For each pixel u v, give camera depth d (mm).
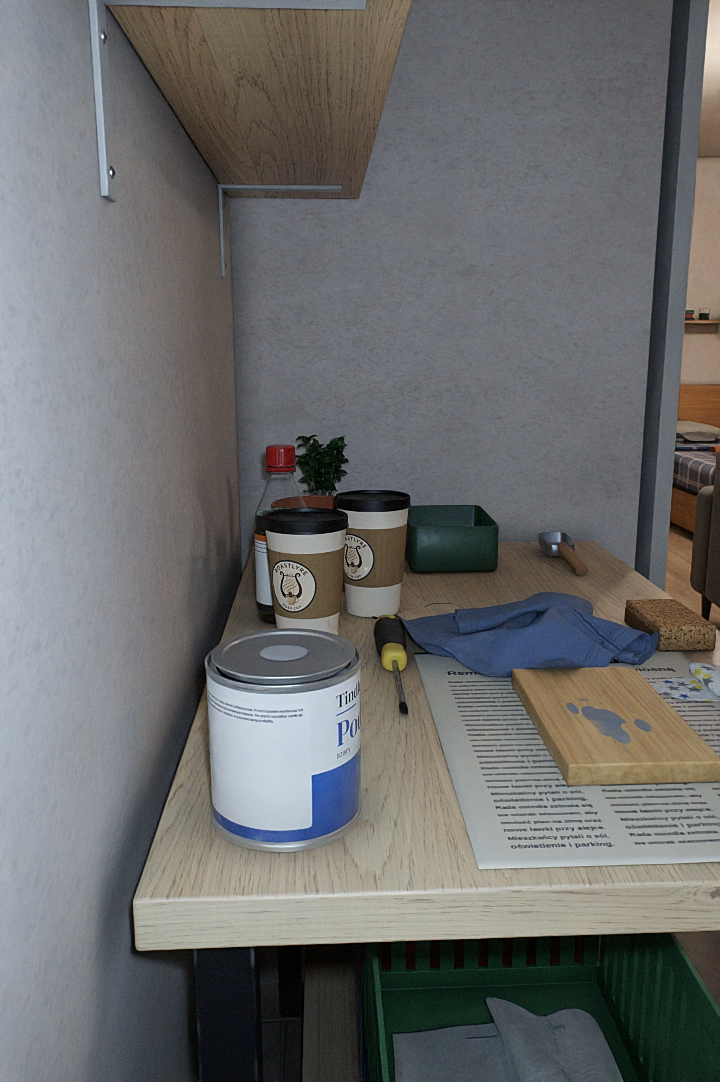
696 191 6693
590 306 1433
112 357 584
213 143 964
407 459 1471
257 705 561
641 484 1568
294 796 574
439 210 1389
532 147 1376
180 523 854
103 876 545
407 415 1455
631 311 1438
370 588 1063
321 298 1409
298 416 1447
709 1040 780
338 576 949
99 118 548
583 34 1346
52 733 446
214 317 1151
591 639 906
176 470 835
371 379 1440
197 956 576
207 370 1073
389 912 542
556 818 620
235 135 927
